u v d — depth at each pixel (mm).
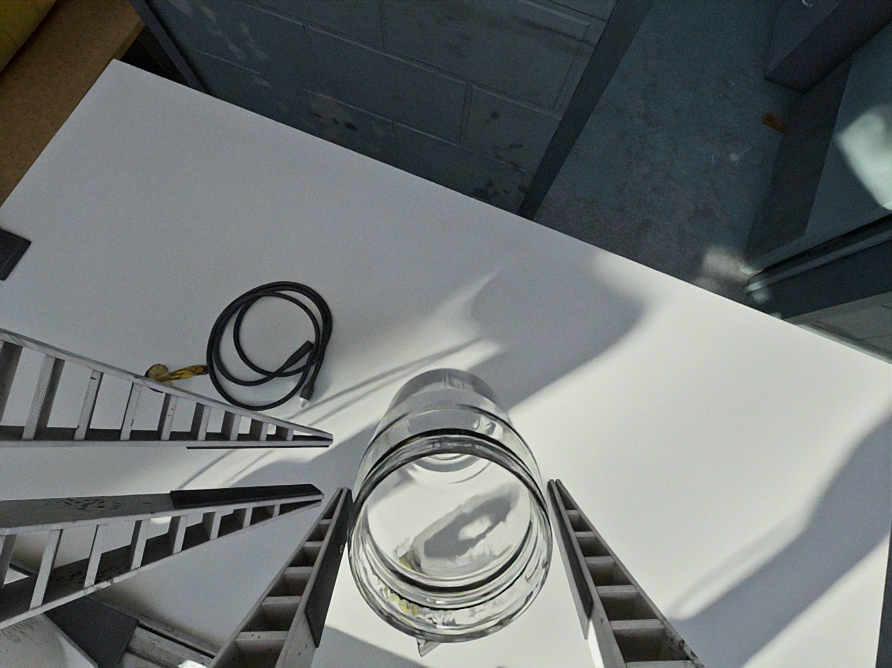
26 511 94
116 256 491
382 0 722
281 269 502
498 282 518
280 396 467
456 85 842
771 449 493
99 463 437
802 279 1197
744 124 1595
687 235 1461
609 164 1506
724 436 493
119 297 480
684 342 517
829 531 476
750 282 1421
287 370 474
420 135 1038
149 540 115
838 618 454
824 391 516
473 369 490
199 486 439
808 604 455
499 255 527
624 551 455
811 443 499
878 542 477
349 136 1156
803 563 465
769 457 491
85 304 475
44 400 91
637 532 460
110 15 894
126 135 529
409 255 518
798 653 443
